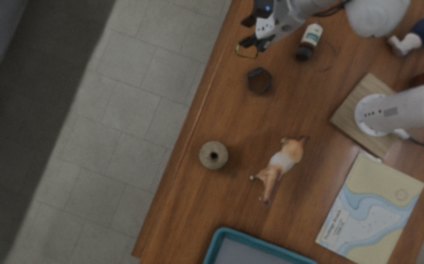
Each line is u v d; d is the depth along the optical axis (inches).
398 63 26.13
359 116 24.89
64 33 56.03
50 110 55.33
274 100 26.00
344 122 25.26
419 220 25.47
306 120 25.91
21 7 47.43
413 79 25.63
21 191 54.62
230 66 26.16
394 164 25.70
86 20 56.14
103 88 55.50
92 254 54.03
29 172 54.78
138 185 54.61
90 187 54.62
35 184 54.67
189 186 25.66
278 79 26.09
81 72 55.66
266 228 25.47
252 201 25.58
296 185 25.64
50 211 54.43
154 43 55.89
